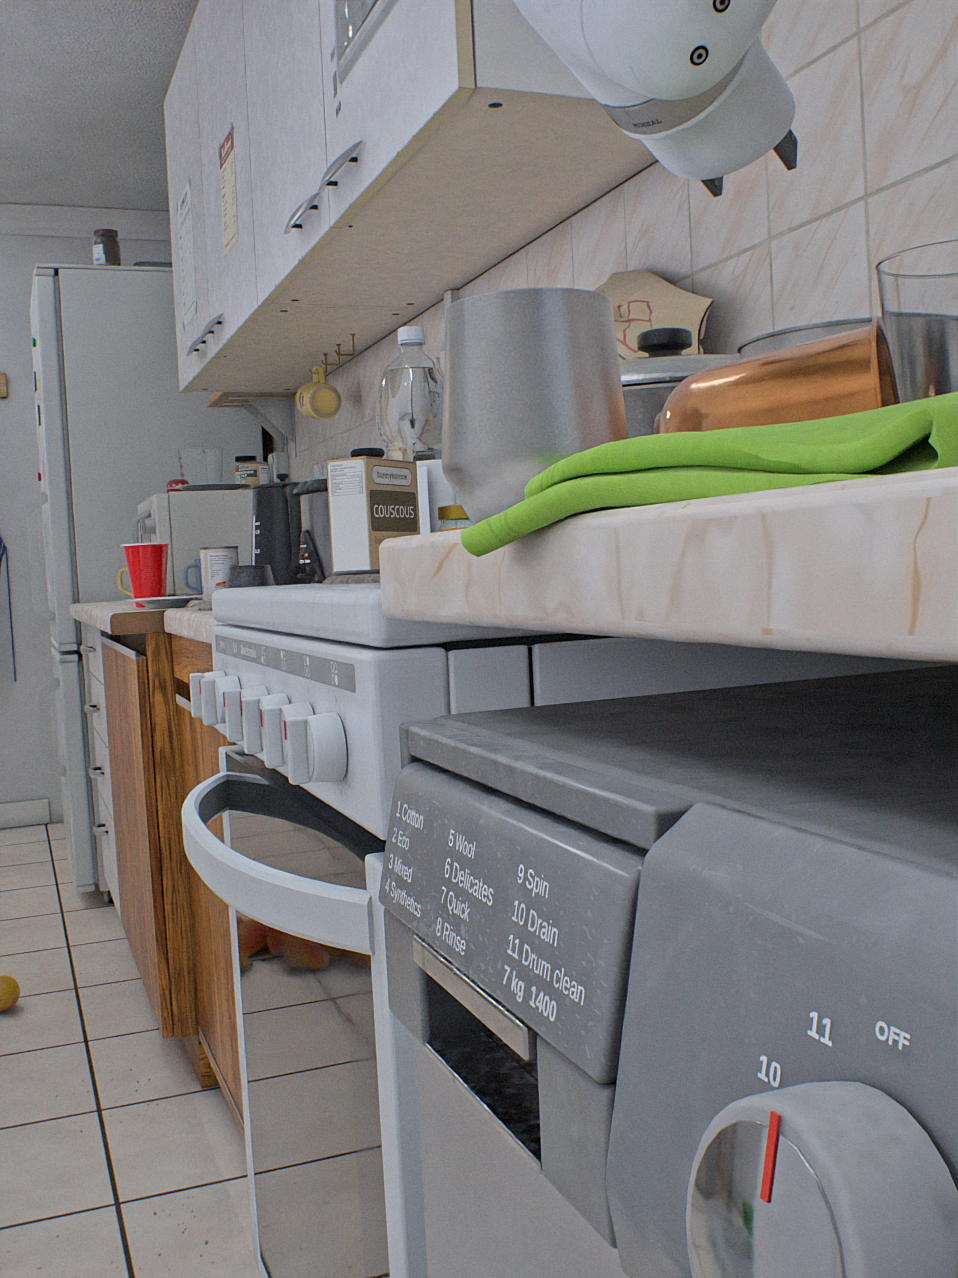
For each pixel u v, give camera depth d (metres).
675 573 0.334
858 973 0.216
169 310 3.355
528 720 0.457
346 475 1.231
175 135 2.848
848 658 0.710
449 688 0.620
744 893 0.253
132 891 2.461
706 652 0.673
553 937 0.328
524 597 0.431
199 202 2.592
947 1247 0.181
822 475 0.345
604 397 0.531
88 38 3.067
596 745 0.387
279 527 2.259
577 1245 0.352
